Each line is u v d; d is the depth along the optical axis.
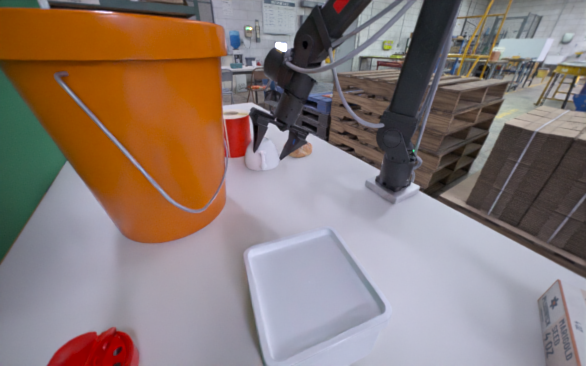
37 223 0.377
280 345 0.170
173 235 0.337
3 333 0.234
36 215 0.395
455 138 1.883
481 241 0.355
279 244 0.250
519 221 1.375
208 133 0.307
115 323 0.244
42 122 0.235
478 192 1.513
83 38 0.181
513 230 1.372
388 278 0.296
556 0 10.120
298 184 0.495
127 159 0.253
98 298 0.268
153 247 0.336
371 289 0.205
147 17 0.197
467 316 0.255
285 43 6.403
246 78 6.423
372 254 0.330
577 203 1.153
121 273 0.297
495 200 1.439
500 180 1.400
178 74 0.240
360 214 0.409
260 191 0.469
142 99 0.228
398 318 0.252
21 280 0.287
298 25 6.639
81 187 0.473
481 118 1.888
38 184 0.439
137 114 0.232
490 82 1.776
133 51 0.199
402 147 0.394
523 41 7.282
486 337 0.237
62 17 0.171
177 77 0.241
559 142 1.161
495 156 1.390
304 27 0.403
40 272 0.297
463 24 11.569
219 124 0.333
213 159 0.335
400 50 9.654
